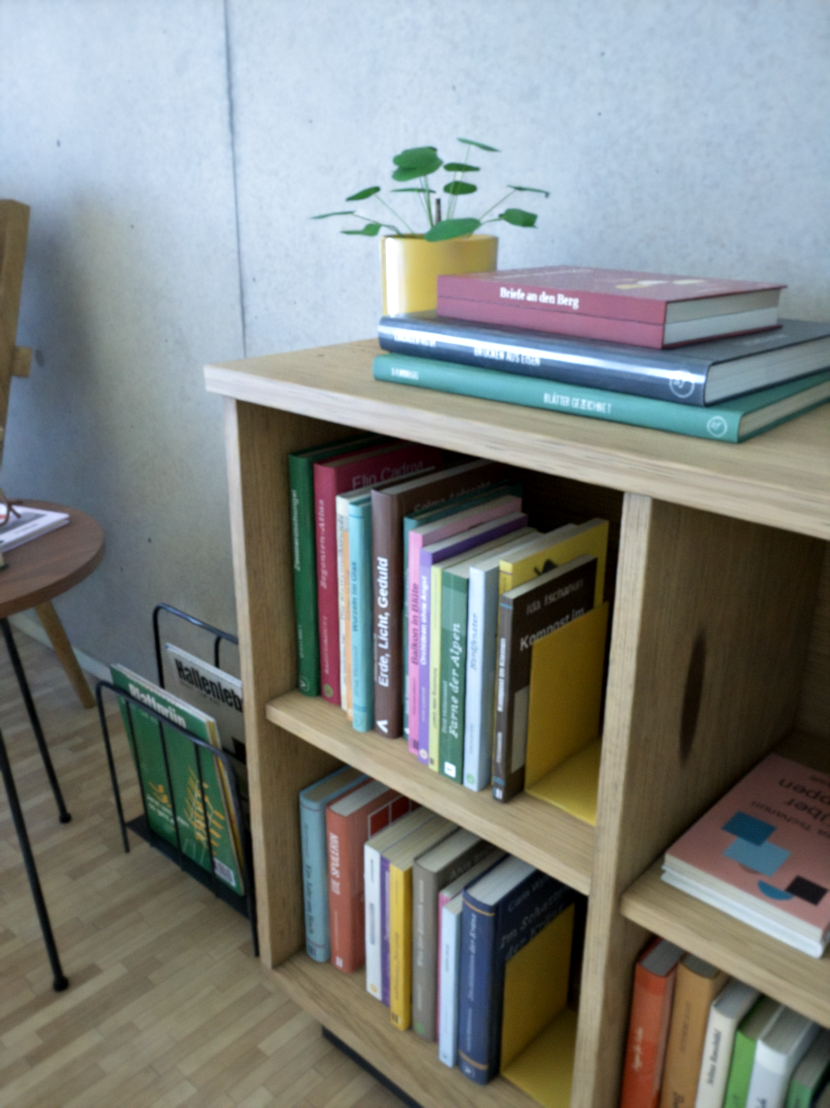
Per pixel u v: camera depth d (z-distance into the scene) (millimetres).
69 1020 1151
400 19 1028
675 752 713
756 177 824
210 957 1245
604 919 706
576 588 801
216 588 1568
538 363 674
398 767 851
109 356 1599
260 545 898
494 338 699
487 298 735
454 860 920
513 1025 934
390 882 937
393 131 1074
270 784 990
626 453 575
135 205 1438
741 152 827
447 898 905
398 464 924
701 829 735
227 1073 1084
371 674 891
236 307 1342
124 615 1805
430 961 942
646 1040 759
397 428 696
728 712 773
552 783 823
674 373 602
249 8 1173
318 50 1117
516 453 629
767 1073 686
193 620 1288
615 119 896
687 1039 746
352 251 1165
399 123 1066
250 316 1327
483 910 859
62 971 1195
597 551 839
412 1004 983
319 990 1041
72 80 1462
